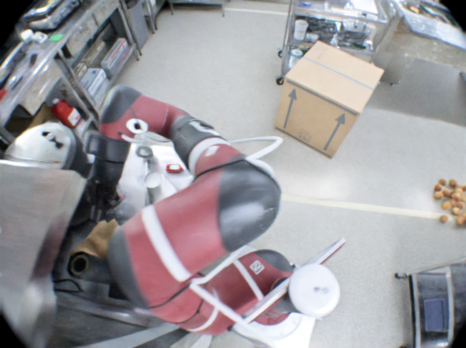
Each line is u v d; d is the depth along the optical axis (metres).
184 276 0.271
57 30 1.623
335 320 1.521
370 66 1.830
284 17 3.272
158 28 3.134
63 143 0.735
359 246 1.758
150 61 2.775
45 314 0.366
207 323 0.469
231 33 3.050
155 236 0.252
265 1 3.479
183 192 0.288
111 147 0.538
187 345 0.656
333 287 0.363
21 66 1.425
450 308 1.090
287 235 1.800
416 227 1.821
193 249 0.259
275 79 2.615
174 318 0.353
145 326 0.622
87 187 0.594
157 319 0.690
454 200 1.826
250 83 2.582
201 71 2.676
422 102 2.502
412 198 1.943
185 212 0.264
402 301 1.562
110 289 0.796
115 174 0.568
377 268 1.678
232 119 2.338
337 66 1.816
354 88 1.698
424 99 2.527
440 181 1.970
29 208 0.285
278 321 0.852
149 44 2.949
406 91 2.578
